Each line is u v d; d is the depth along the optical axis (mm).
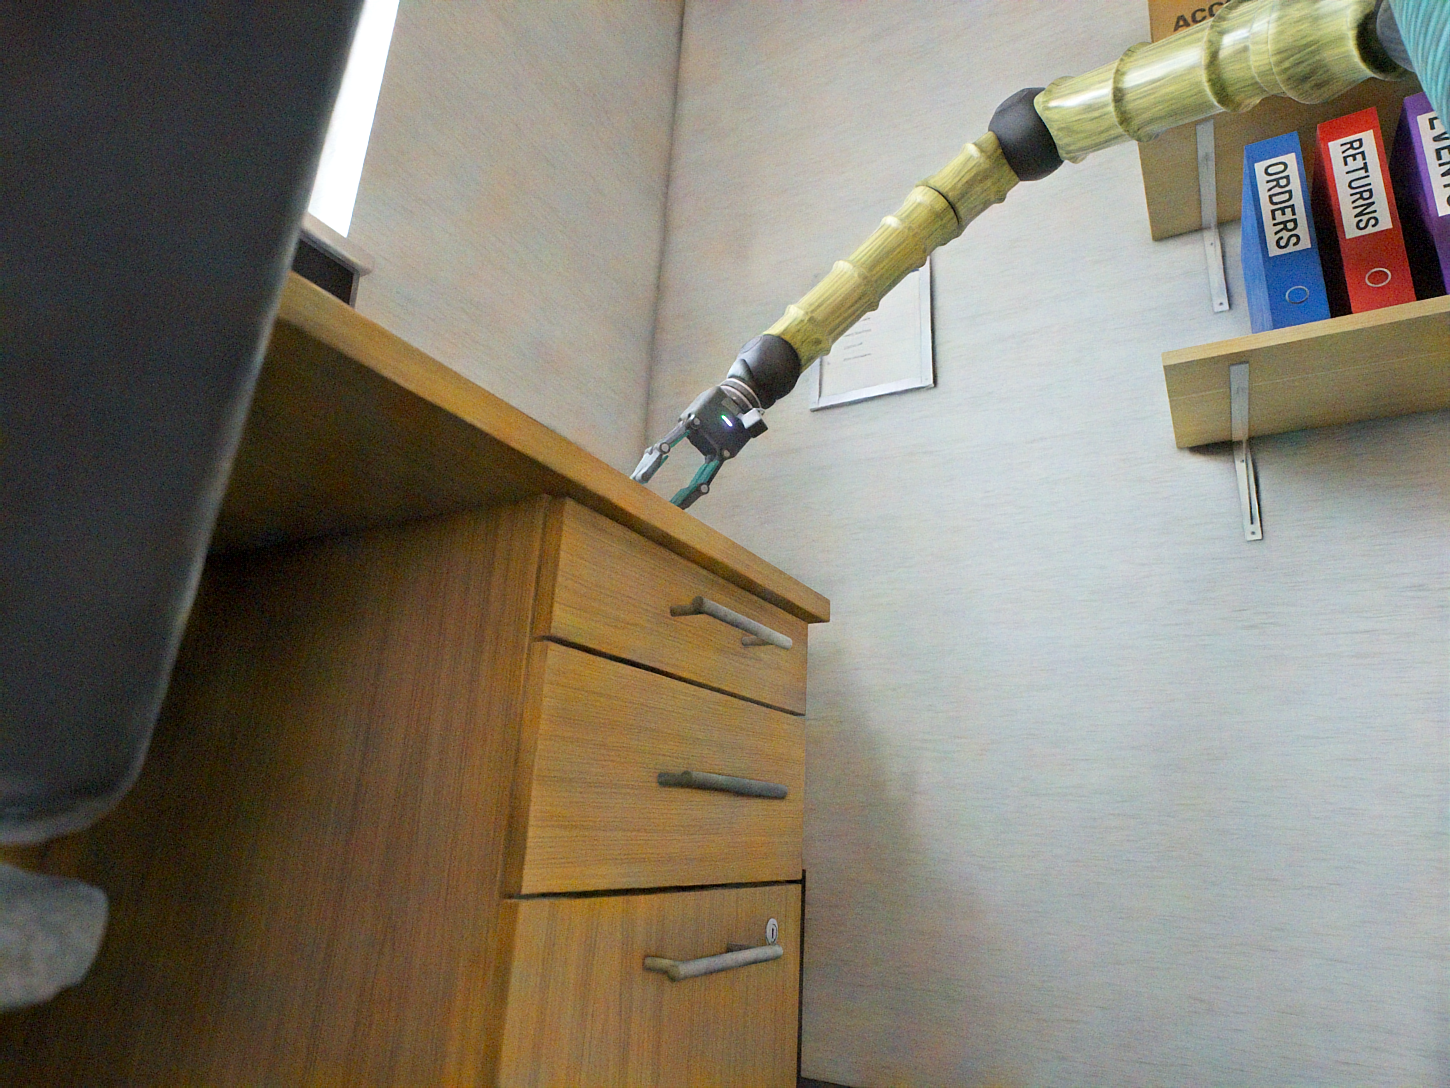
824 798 1517
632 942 647
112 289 246
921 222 1145
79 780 236
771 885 855
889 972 1379
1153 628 1333
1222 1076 1137
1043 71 1731
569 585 629
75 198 240
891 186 1837
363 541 740
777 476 1765
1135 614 1352
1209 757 1247
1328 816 1160
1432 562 1184
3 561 224
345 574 739
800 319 1128
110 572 243
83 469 239
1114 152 1601
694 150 2183
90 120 244
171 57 262
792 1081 840
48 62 236
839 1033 1390
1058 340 1548
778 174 2012
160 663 255
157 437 255
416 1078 550
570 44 1883
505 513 661
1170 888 1224
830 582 1635
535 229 1712
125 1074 691
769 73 2129
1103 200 1584
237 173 277
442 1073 541
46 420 232
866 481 1660
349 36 316
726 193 2080
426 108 1489
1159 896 1228
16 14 231
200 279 267
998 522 1506
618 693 665
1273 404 1237
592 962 606
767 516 1749
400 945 588
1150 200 1416
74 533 237
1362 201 1095
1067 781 1331
